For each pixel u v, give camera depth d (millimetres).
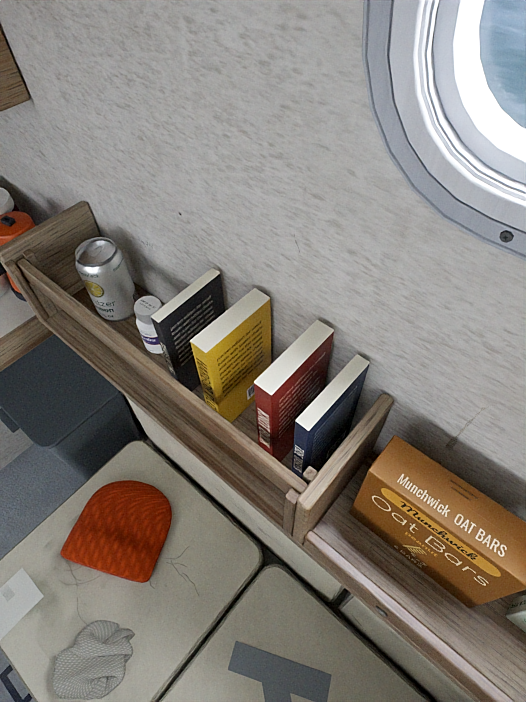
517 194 251
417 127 255
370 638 876
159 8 337
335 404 416
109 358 650
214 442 569
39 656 851
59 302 591
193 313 518
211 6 305
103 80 443
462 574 413
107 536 953
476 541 368
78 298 723
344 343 456
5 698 1168
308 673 828
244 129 358
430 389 411
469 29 242
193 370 586
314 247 393
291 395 442
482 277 299
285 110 320
